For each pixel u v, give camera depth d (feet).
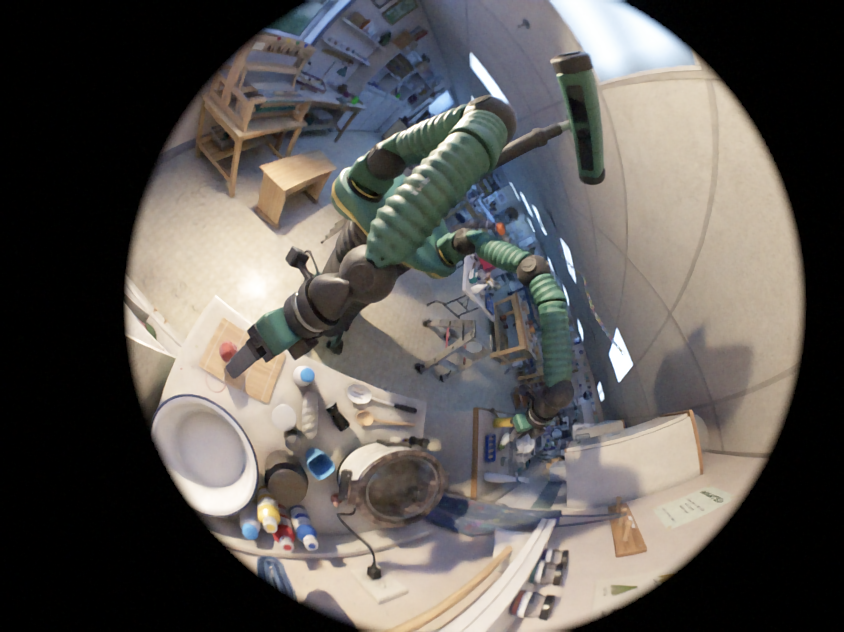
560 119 2.645
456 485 2.499
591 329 11.909
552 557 0.406
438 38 2.675
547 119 3.159
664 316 2.389
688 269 1.392
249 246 2.278
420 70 4.605
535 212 16.901
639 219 2.262
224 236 1.636
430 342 7.207
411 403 2.156
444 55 4.347
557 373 1.029
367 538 0.646
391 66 3.338
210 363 0.451
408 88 6.305
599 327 9.080
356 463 0.987
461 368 6.492
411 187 0.508
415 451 1.314
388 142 0.913
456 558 0.627
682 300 1.704
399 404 1.953
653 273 2.456
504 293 21.726
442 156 0.499
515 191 25.437
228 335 0.660
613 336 6.643
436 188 0.522
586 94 0.528
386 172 1.138
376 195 1.420
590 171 1.176
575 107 0.677
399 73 4.314
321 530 0.471
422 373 5.891
